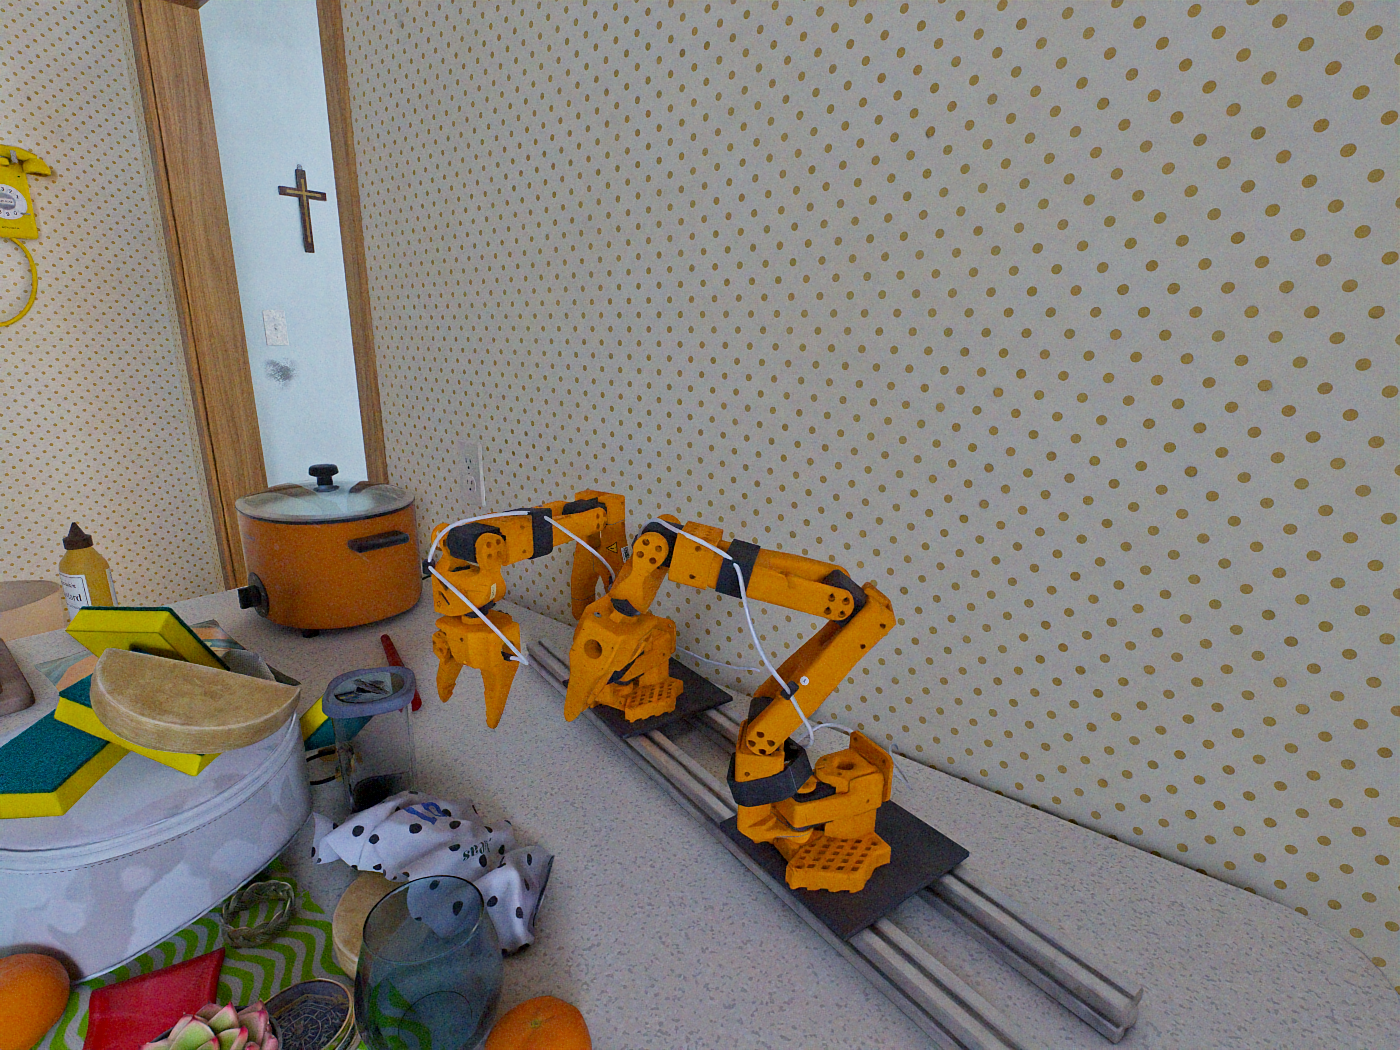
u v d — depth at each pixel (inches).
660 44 32.13
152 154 74.59
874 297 28.19
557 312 40.15
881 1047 17.68
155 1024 17.36
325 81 49.67
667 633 32.19
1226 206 20.74
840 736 31.69
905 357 27.89
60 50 72.04
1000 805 27.10
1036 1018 18.48
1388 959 21.84
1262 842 23.43
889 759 21.91
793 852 21.62
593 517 26.03
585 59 35.10
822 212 28.84
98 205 76.75
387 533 41.08
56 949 18.18
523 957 20.12
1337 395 20.03
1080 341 23.91
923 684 30.29
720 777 28.60
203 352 80.16
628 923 21.37
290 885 21.55
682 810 26.56
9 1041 16.23
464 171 42.88
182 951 19.95
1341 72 18.62
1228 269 21.01
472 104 41.18
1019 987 19.39
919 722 30.78
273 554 39.73
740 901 22.29
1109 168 22.38
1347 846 21.96
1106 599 25.02
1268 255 20.36
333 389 99.99
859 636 19.14
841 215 28.36
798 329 30.64
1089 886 23.06
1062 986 18.88
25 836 17.77
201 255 78.28
